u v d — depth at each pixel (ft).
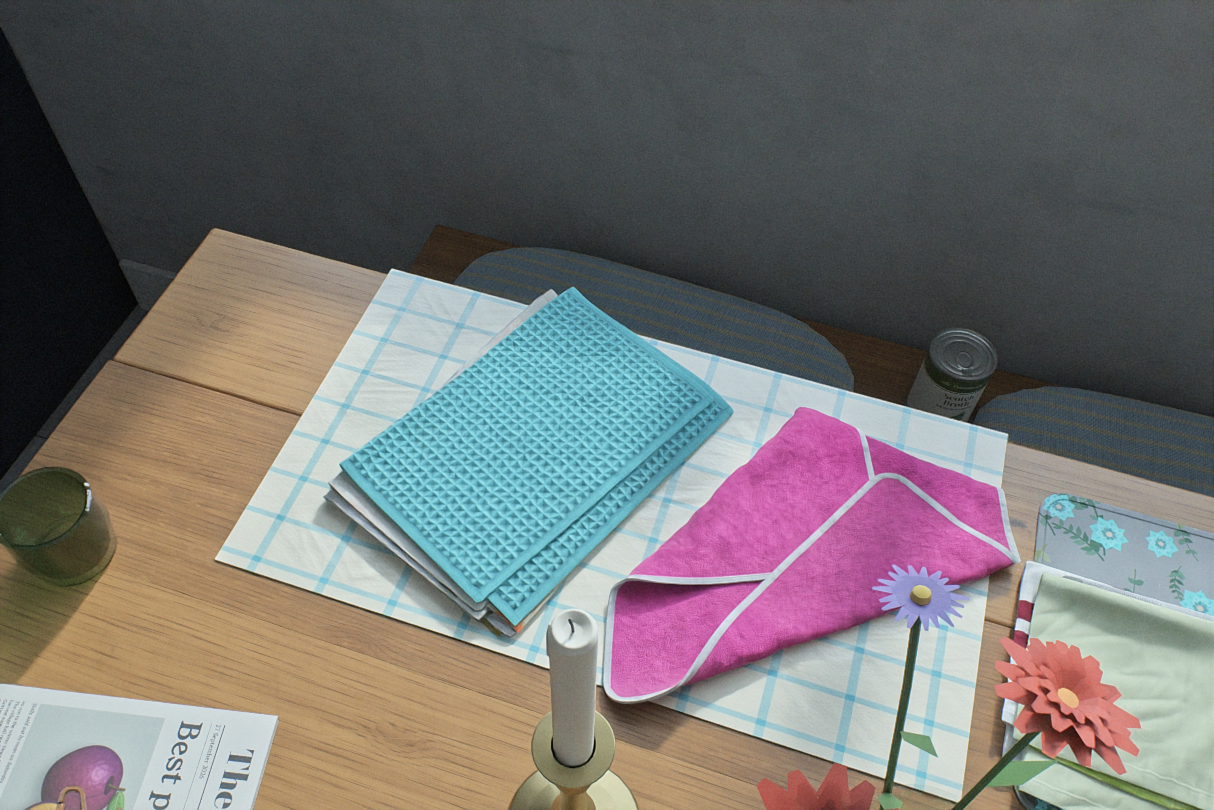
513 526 2.628
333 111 4.534
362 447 2.725
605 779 2.299
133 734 2.327
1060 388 4.157
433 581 2.560
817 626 2.508
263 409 2.886
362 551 2.639
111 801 2.244
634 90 3.943
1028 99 3.466
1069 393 4.125
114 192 5.513
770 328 4.263
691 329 4.245
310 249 5.358
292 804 2.287
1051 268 3.973
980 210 3.870
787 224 4.217
